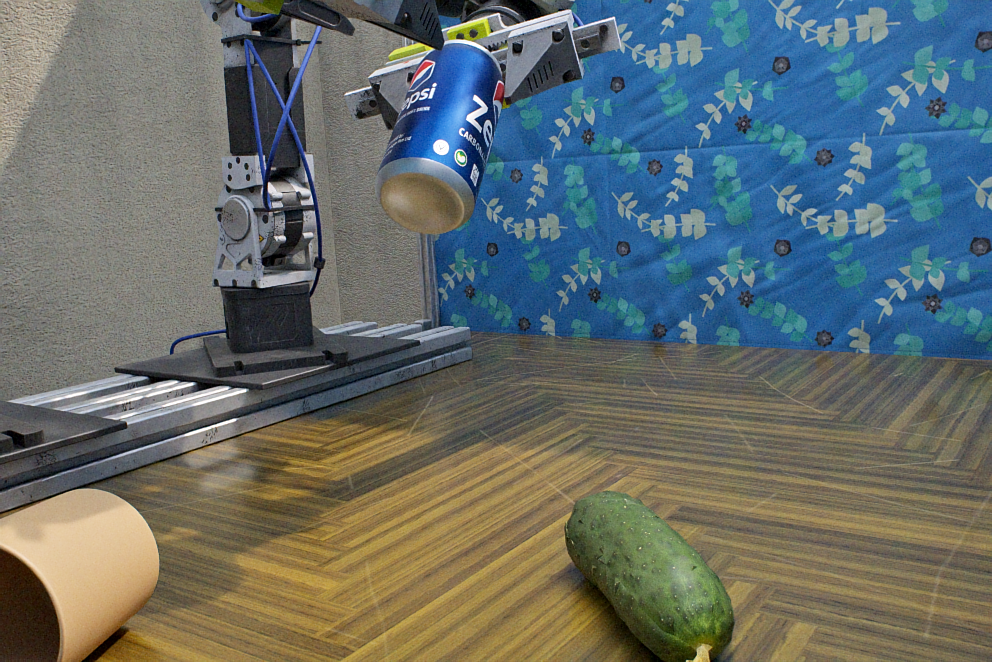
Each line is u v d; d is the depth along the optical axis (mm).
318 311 2416
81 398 881
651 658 420
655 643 401
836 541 536
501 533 578
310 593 509
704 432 770
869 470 654
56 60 1807
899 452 689
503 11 700
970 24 931
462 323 1360
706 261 1131
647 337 1193
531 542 561
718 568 510
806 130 1038
